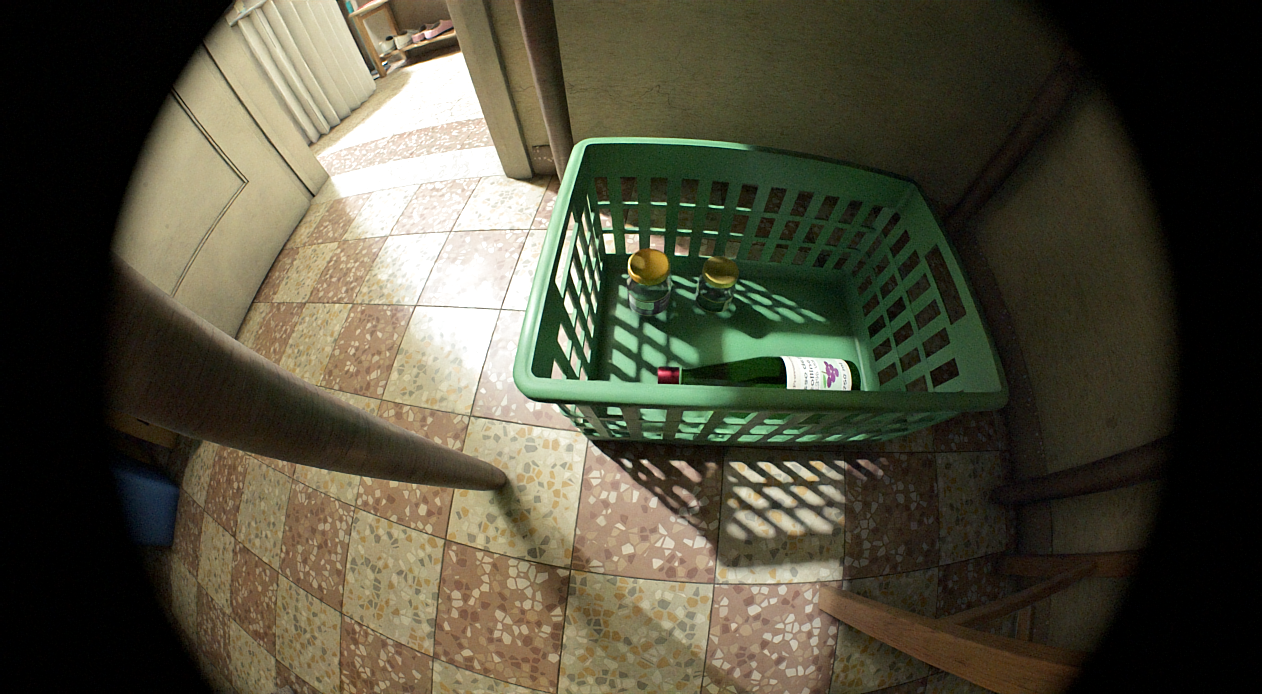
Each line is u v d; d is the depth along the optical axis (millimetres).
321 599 370
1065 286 341
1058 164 305
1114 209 208
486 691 339
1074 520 271
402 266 648
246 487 437
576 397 253
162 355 57
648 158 405
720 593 406
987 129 413
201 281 454
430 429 503
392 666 339
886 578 394
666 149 391
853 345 549
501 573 417
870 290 509
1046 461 363
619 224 520
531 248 649
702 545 434
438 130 900
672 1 380
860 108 489
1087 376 294
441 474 298
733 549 430
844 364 459
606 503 460
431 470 280
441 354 558
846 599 326
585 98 567
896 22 316
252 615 325
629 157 405
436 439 496
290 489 447
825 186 411
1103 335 262
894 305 588
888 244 451
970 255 595
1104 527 207
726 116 575
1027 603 185
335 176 858
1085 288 296
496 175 759
